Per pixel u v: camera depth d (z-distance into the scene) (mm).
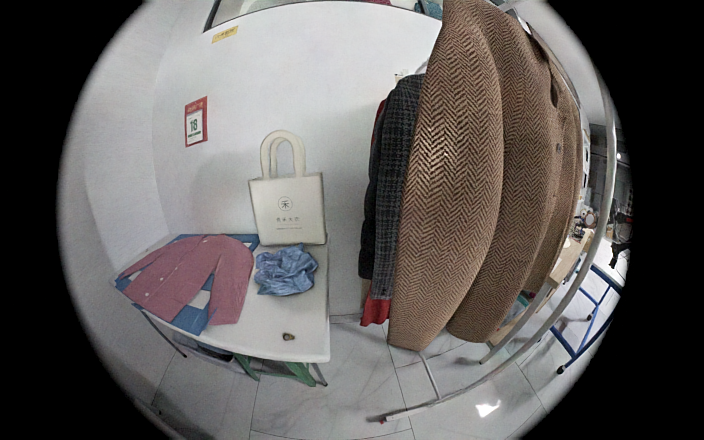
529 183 103
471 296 171
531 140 92
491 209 116
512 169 118
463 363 546
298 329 310
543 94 61
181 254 523
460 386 411
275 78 581
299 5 422
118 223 325
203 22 328
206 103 560
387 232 370
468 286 146
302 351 256
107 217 244
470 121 103
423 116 118
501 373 351
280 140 644
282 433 245
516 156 112
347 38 535
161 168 624
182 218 744
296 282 465
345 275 948
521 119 93
